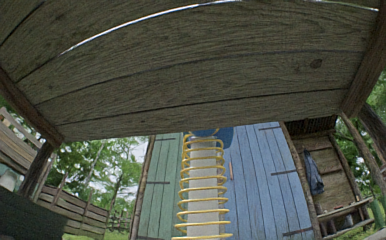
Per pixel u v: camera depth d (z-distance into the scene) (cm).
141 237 140.7
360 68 33.7
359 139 163.5
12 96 39.2
